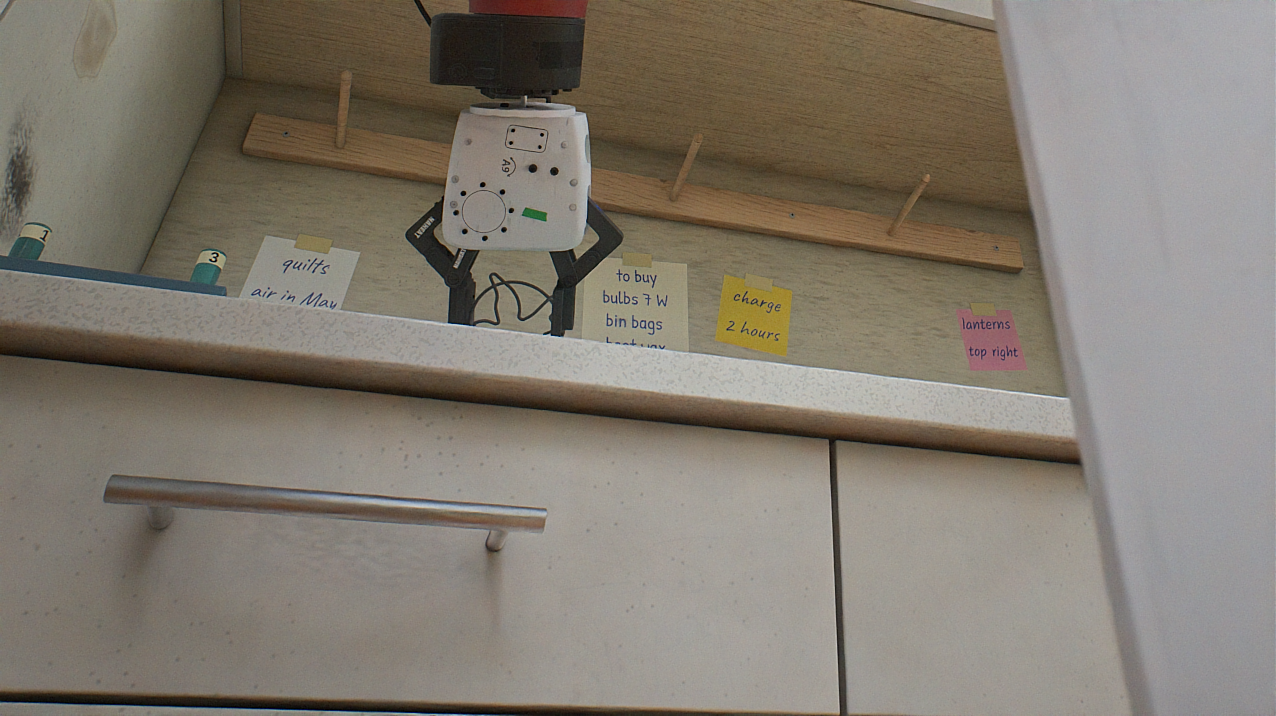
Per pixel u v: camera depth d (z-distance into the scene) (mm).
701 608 592
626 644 568
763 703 572
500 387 621
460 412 617
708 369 659
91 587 509
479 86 769
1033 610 654
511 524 549
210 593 523
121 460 547
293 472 569
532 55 765
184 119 1175
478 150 775
